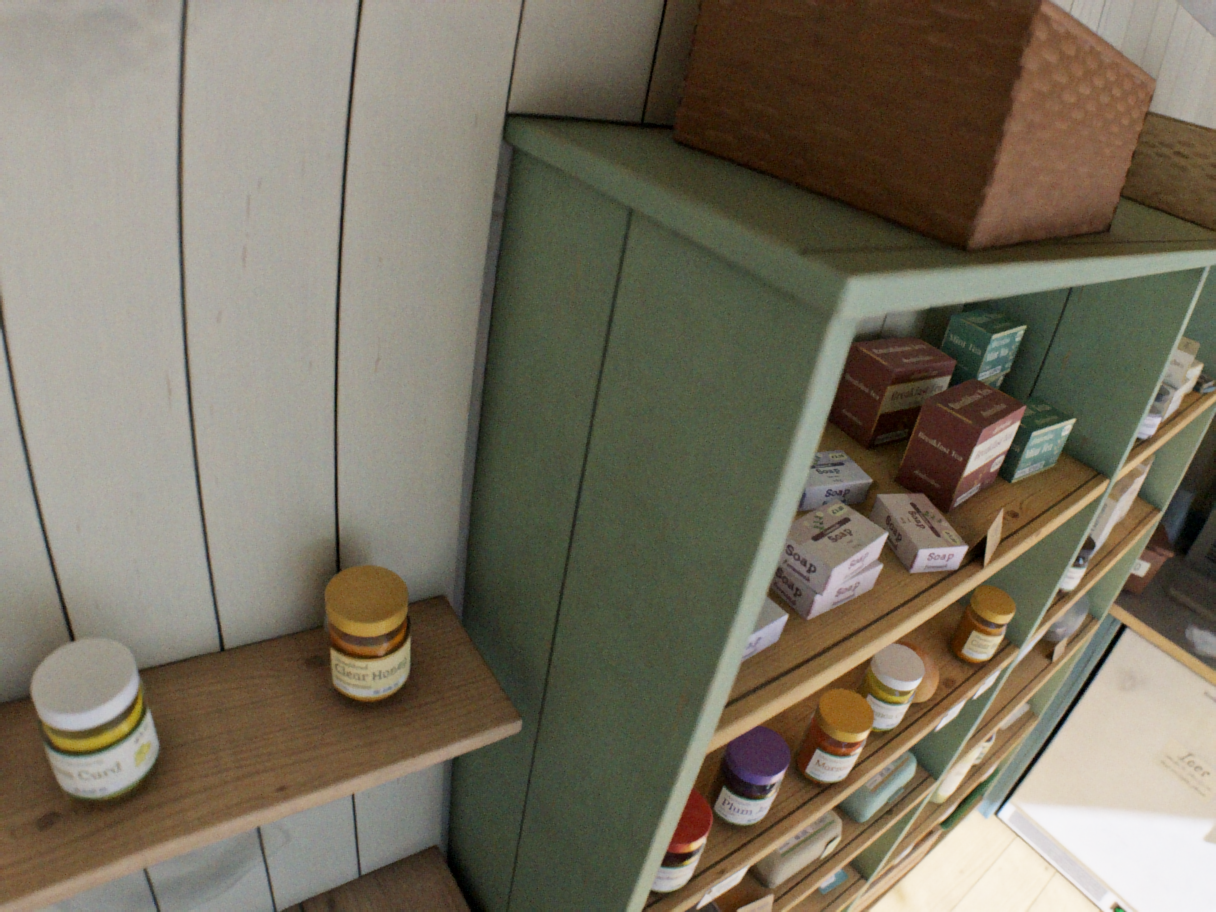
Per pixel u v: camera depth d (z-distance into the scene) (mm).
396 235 531
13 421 408
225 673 548
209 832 428
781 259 345
